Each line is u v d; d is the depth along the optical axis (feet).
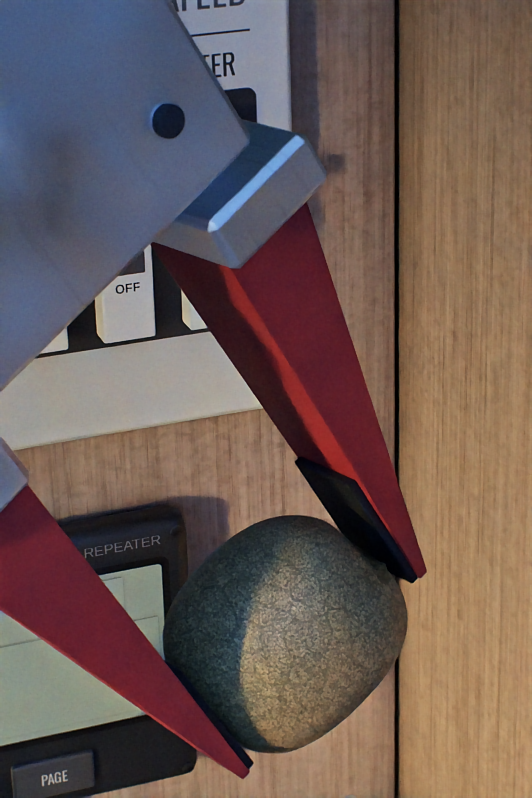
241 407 2.268
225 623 1.316
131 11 1.099
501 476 2.140
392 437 2.393
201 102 1.143
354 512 1.362
